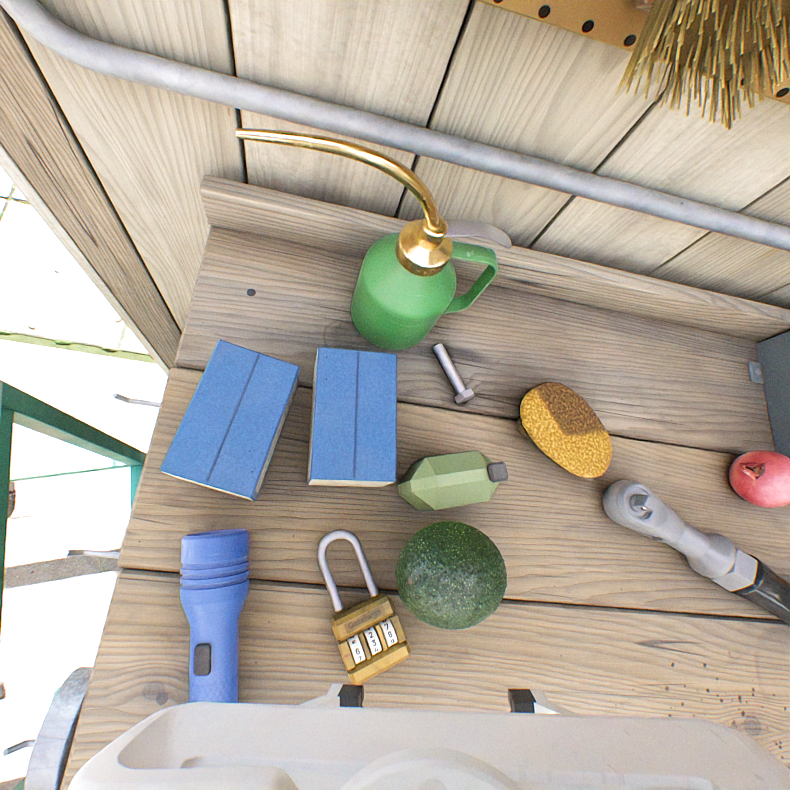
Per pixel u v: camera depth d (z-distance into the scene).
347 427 0.317
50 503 1.061
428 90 0.295
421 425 0.383
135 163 0.384
